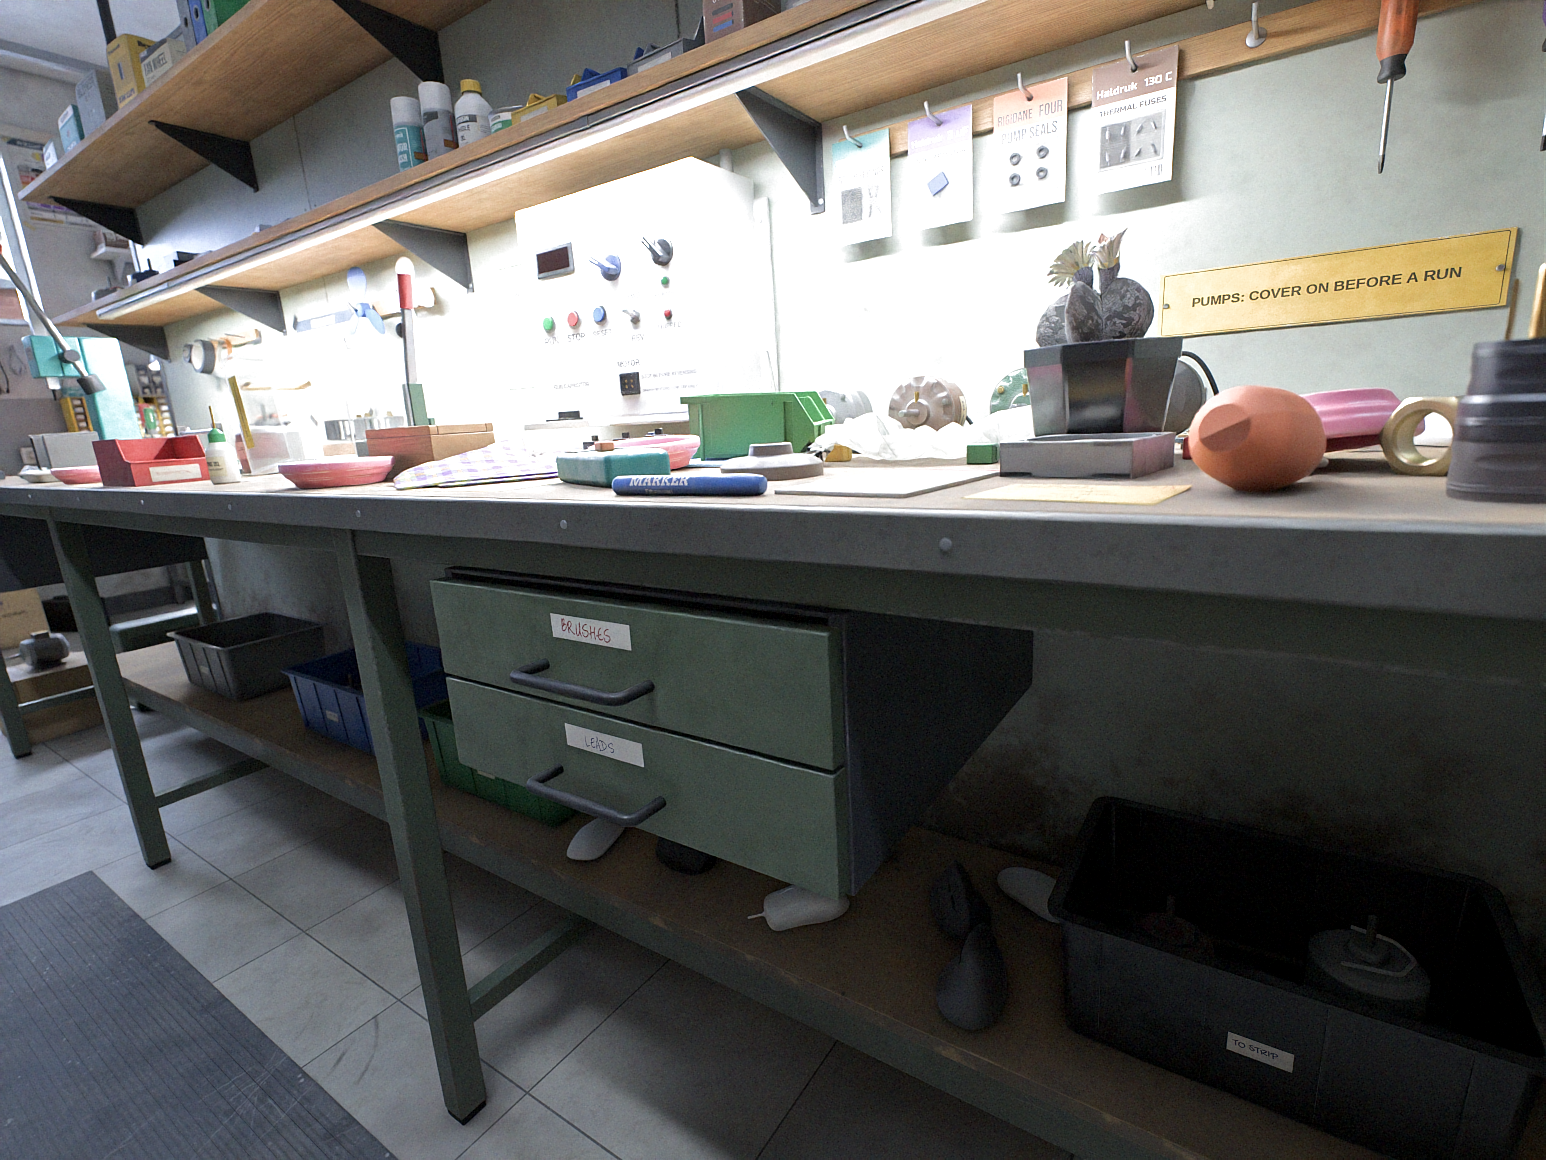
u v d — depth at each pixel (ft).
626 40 3.910
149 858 5.308
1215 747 3.068
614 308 3.703
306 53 4.838
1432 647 1.021
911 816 1.935
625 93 3.004
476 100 3.981
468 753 2.382
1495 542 0.879
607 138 3.240
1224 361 2.757
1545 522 0.888
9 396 12.359
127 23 10.996
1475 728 2.586
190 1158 3.148
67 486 4.309
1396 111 2.356
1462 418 1.071
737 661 1.647
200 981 4.186
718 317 3.503
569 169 3.833
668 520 1.616
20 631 11.818
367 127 5.289
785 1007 3.052
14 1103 3.467
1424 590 0.926
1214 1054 2.271
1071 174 2.900
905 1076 3.345
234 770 5.726
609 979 4.032
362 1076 3.513
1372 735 2.757
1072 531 1.147
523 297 4.773
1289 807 2.964
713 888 3.443
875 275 3.434
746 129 3.436
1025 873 3.266
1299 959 2.773
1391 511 1.020
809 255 3.597
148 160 6.472
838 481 1.788
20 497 4.667
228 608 8.759
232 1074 3.551
